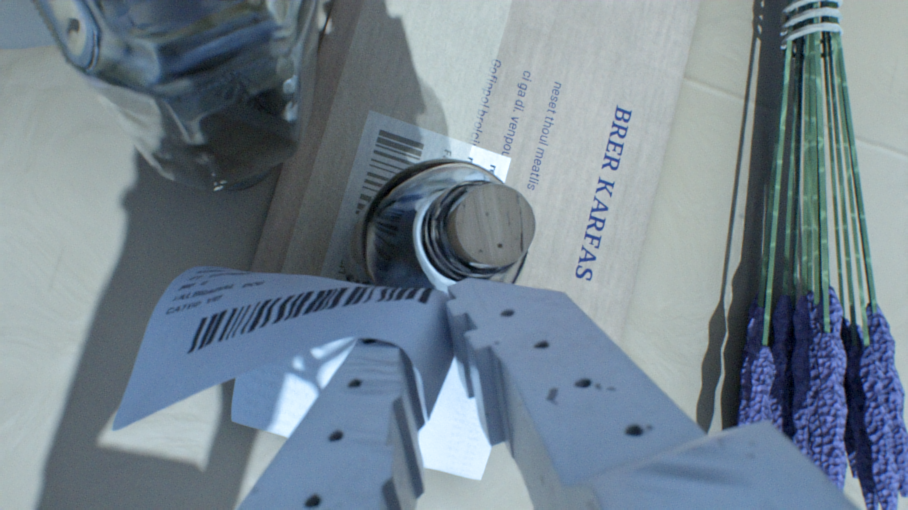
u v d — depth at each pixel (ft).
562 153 0.781
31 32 0.599
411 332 0.327
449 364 0.369
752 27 0.870
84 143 0.676
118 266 0.675
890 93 0.914
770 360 0.752
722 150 0.846
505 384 0.299
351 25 0.734
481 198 0.406
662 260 0.816
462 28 0.763
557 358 0.287
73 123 0.675
